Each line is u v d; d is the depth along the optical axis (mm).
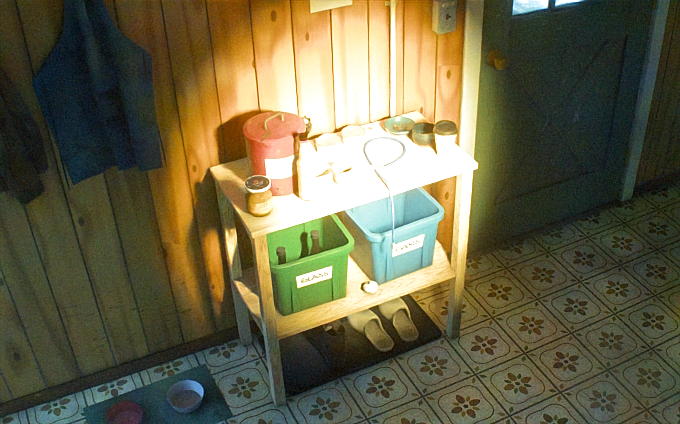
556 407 2821
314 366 3023
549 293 3314
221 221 2791
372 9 2637
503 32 2940
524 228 3610
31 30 2167
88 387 2953
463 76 2950
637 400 2824
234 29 2456
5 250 2501
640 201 3817
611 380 2910
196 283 2933
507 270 3442
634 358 2993
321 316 2750
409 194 2979
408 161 2658
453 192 3275
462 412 2825
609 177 3696
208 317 3048
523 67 3086
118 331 2889
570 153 3498
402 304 3176
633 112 3524
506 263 3480
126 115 2347
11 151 2264
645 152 3719
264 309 2580
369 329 3154
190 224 2779
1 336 2667
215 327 3094
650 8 3218
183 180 2670
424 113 2980
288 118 2499
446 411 2832
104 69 2267
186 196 2710
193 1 2345
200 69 2478
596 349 3042
